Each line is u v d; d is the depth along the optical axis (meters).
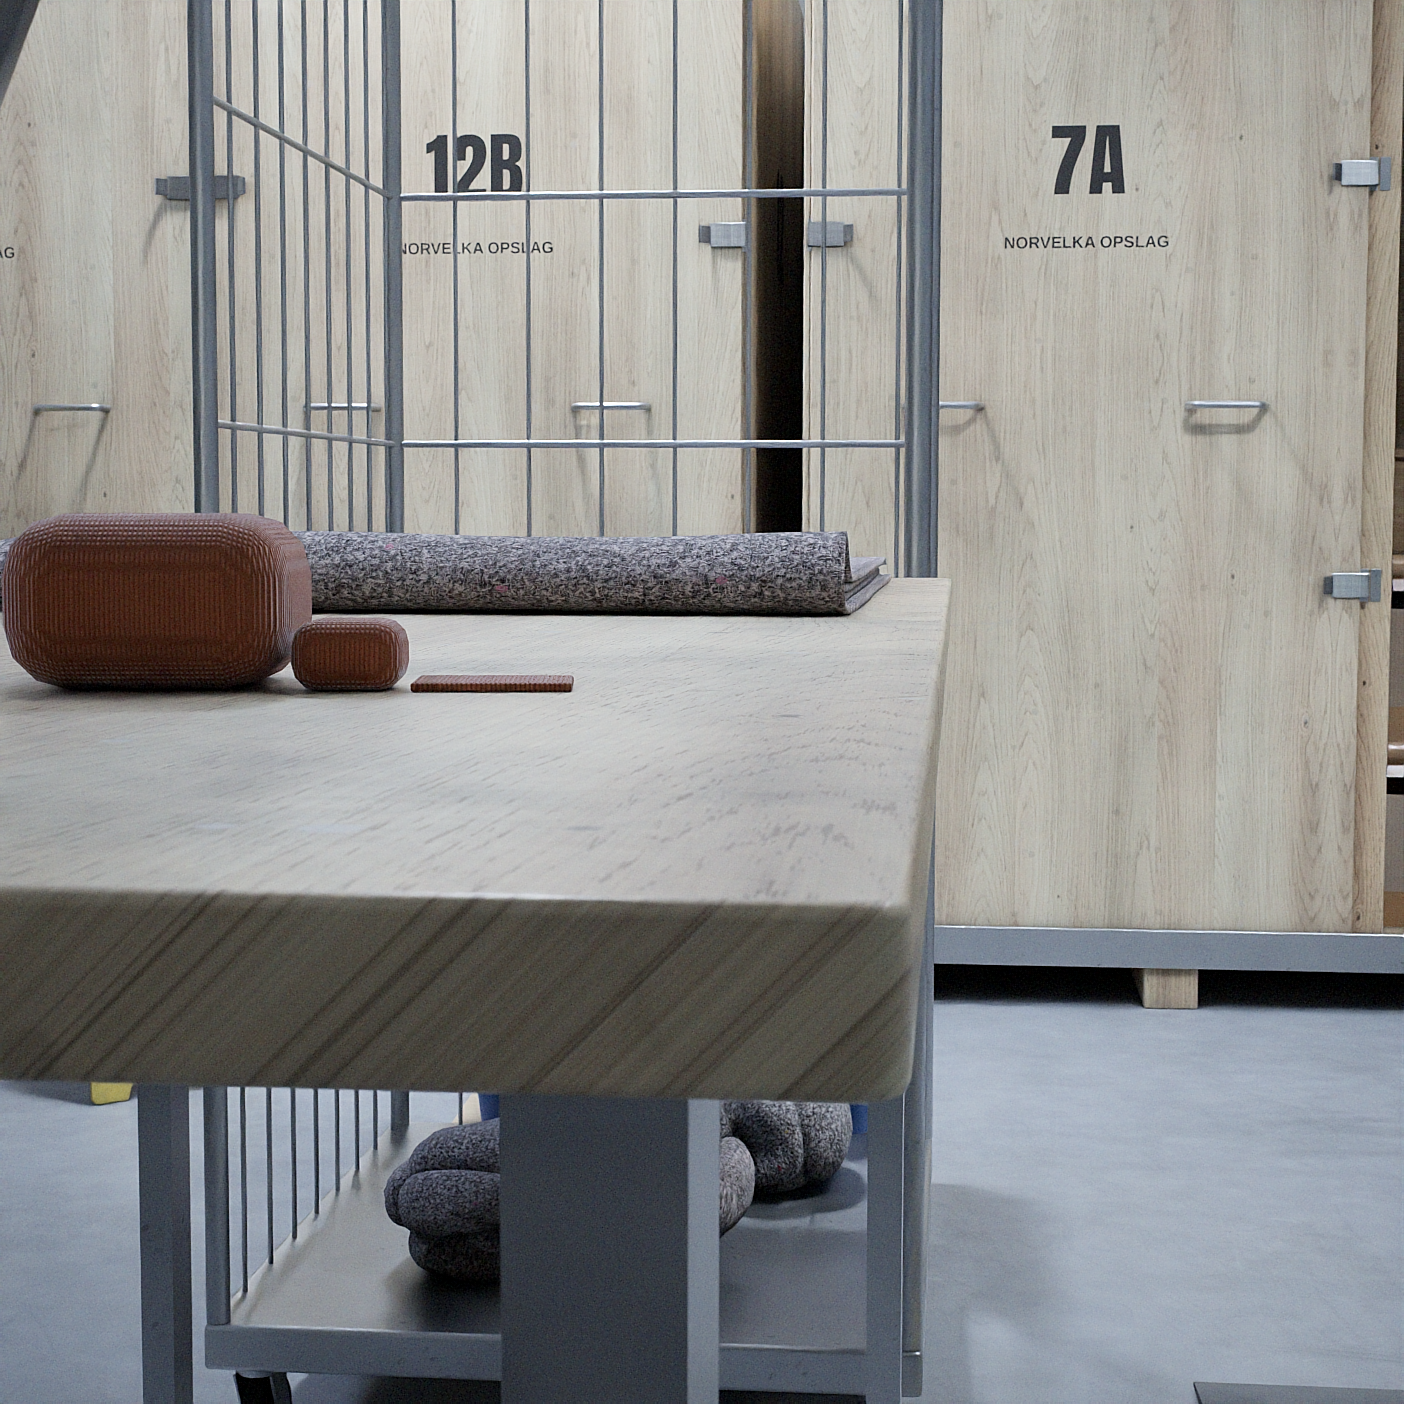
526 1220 0.384
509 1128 0.383
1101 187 4.474
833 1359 2.241
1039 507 4.532
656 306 4.578
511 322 4.610
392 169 2.958
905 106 4.500
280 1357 2.298
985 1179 3.413
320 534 1.344
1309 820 4.525
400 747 0.578
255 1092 3.914
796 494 5.908
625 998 0.354
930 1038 2.975
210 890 0.362
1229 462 4.489
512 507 4.637
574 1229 0.384
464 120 4.589
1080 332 4.499
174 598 0.741
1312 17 4.411
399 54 2.954
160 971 0.361
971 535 4.550
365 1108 3.811
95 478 4.720
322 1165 3.480
